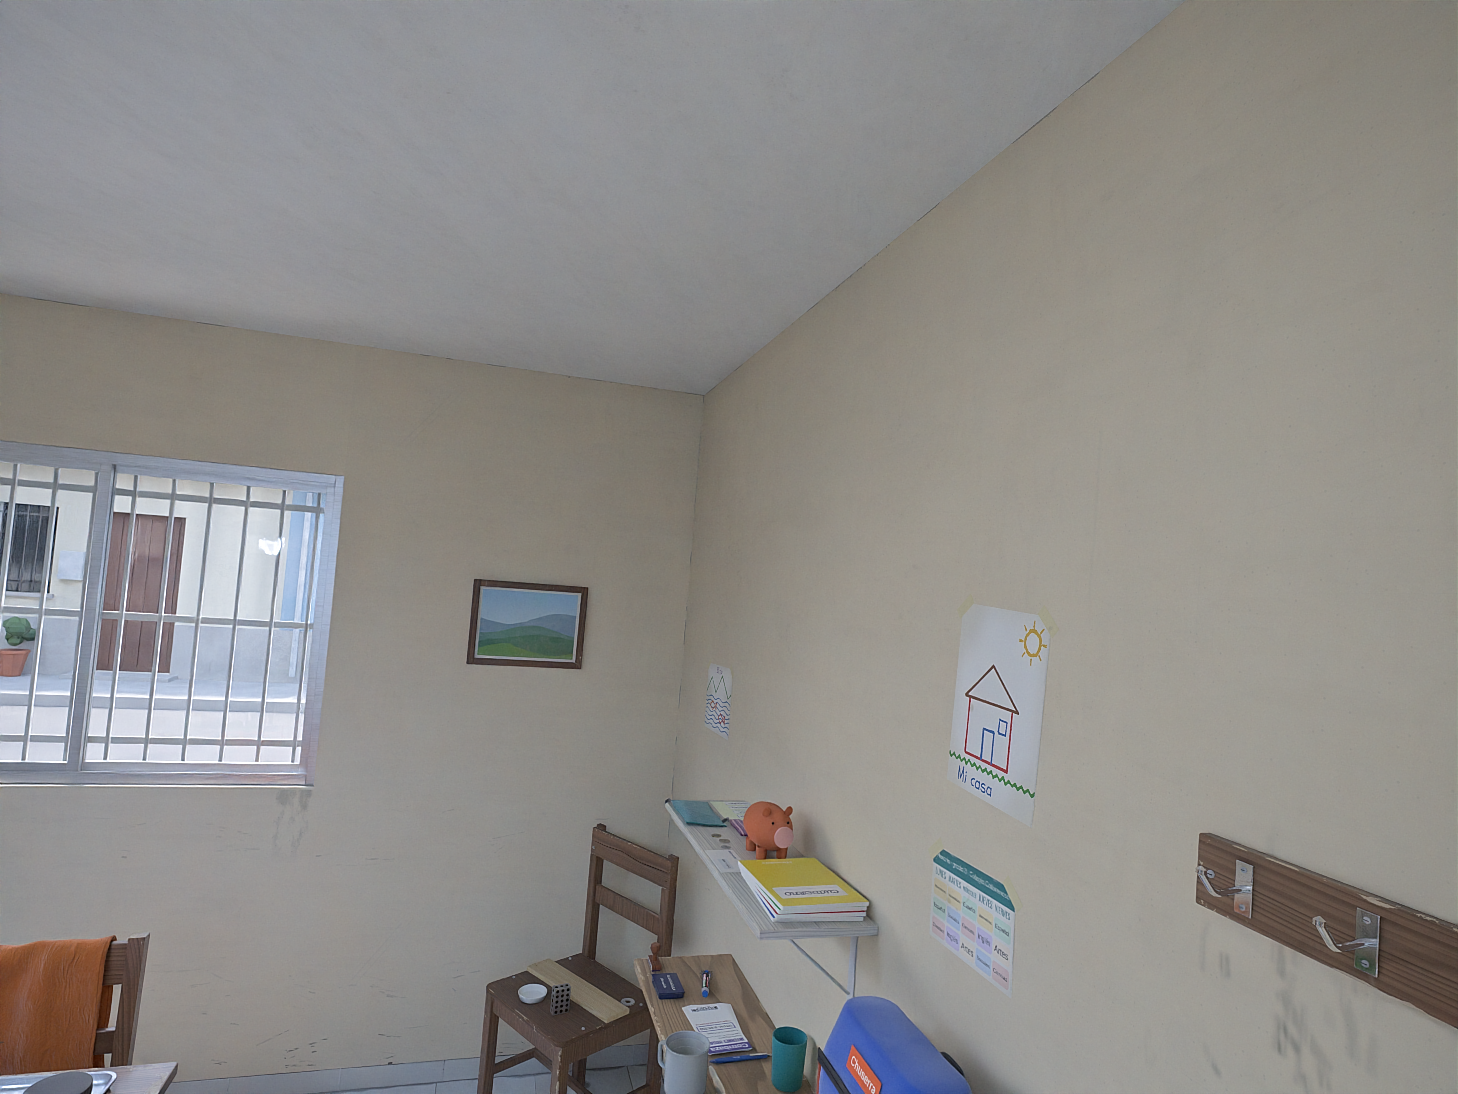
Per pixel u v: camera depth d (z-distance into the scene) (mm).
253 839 2663
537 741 2913
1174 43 954
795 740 1903
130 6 1103
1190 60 928
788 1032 1691
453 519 2848
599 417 2993
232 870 2645
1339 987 684
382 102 1284
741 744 2292
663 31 1065
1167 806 867
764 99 1195
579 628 2938
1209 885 741
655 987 1984
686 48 1095
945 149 1290
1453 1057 603
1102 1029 928
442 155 1435
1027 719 1100
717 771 2497
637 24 1056
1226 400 841
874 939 1457
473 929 2843
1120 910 917
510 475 2903
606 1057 2952
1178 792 856
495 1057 2848
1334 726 706
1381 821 663
